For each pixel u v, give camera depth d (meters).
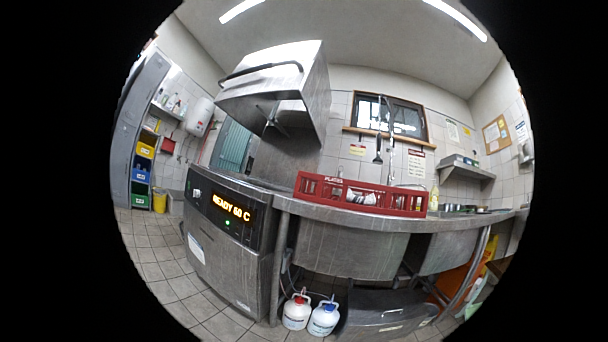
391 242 0.362
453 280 0.269
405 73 1.227
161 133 0.764
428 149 0.987
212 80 1.415
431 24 0.377
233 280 0.302
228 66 1.473
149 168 0.552
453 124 0.976
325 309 0.351
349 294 0.480
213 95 1.571
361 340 0.172
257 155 1.133
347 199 0.538
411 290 0.417
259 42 1.099
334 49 1.201
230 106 0.712
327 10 0.661
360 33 0.890
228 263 0.324
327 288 0.763
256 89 0.490
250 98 0.886
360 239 0.385
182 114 0.998
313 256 0.395
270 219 0.390
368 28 0.795
